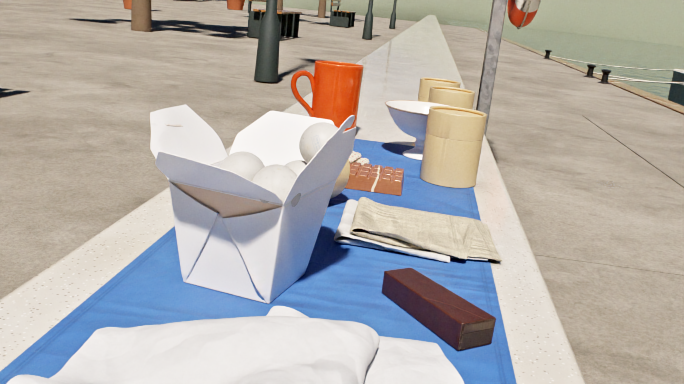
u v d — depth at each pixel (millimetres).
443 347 485
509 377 453
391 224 719
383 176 871
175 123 557
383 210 763
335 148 514
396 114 1054
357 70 1163
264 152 597
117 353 425
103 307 489
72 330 452
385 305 543
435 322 501
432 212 785
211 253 526
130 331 445
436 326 500
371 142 1178
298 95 1182
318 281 576
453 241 688
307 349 399
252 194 488
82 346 431
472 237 714
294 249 537
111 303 496
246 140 607
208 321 436
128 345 430
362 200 771
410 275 555
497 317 543
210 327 422
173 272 562
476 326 482
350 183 868
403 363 427
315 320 424
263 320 423
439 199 867
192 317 489
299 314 454
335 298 546
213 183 493
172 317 486
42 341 435
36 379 341
